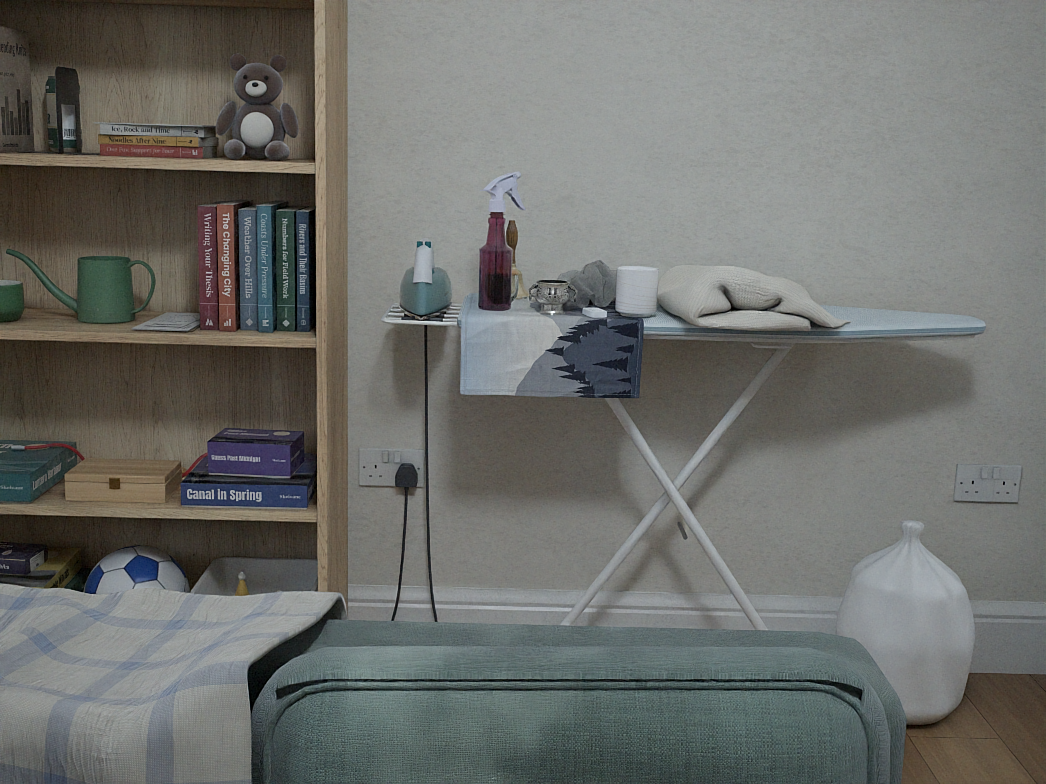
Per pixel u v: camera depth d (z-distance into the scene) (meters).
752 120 2.560
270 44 2.494
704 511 2.738
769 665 0.922
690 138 2.567
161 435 2.663
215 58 2.499
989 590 2.781
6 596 1.090
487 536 2.746
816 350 2.663
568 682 0.914
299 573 2.702
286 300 2.383
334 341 2.430
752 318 2.224
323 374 2.339
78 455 2.599
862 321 2.350
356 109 2.550
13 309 2.397
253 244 2.360
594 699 0.907
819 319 2.217
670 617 2.770
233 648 0.918
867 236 2.612
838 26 2.522
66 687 0.911
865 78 2.544
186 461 2.676
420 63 2.531
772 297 2.229
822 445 2.708
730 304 2.269
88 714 0.859
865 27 2.523
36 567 2.555
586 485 2.723
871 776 0.922
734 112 2.556
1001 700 2.666
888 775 0.926
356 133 2.560
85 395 2.644
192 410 2.652
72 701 0.872
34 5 2.475
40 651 0.973
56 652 0.986
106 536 2.710
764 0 2.510
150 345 2.622
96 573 2.528
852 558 2.763
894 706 0.996
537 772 0.889
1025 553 2.764
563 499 2.729
